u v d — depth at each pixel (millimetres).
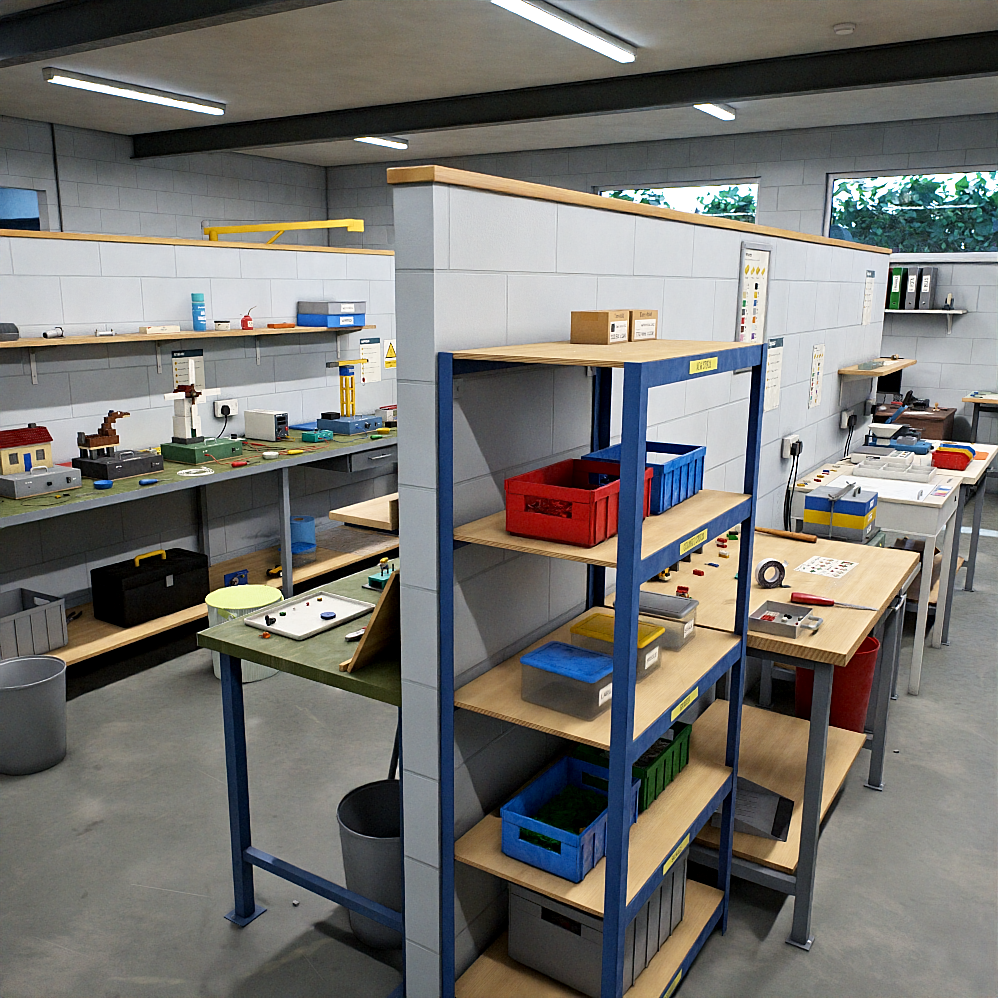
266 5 4196
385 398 6595
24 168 8533
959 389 8357
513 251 2120
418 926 2252
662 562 1902
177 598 4612
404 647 2111
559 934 2255
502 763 2377
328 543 5852
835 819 3220
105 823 3165
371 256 6284
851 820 3215
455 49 5852
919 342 8460
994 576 5957
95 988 2426
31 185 8607
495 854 2159
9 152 8401
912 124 8173
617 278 2581
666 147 9370
